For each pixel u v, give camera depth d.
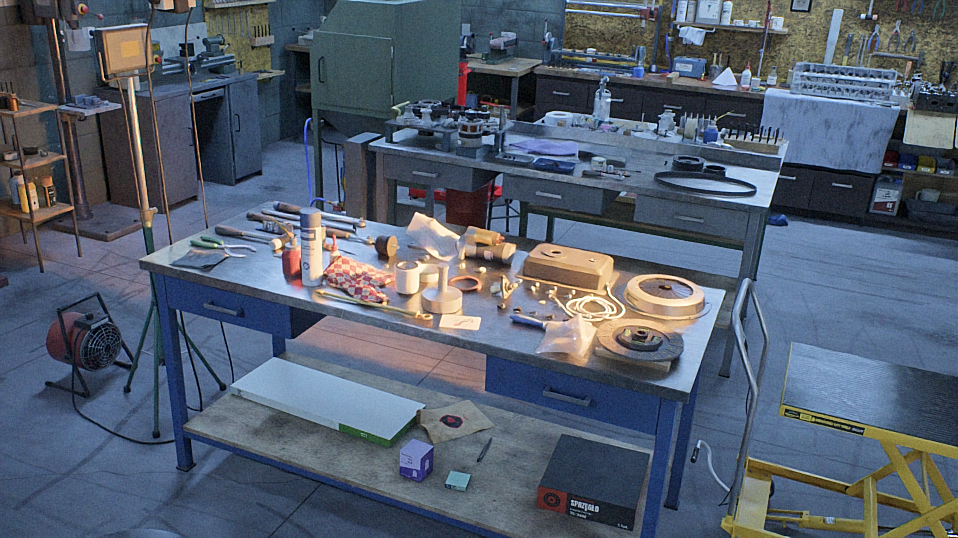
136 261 4.782
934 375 2.632
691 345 2.291
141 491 2.905
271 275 2.608
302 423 2.988
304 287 2.535
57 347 3.438
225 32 6.482
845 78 5.646
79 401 3.413
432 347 3.976
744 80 6.076
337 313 2.424
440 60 4.951
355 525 2.791
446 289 2.432
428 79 4.850
